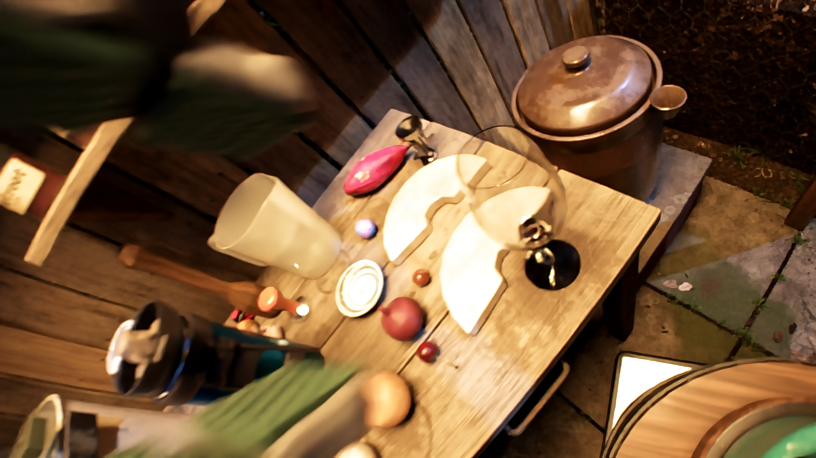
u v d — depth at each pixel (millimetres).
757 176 944
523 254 436
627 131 577
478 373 399
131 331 267
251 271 770
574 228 413
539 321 388
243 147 65
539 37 984
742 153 999
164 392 338
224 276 732
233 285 583
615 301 618
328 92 684
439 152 604
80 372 607
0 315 468
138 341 266
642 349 944
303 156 719
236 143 61
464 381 404
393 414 383
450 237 480
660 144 676
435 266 501
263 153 662
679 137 1144
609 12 945
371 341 503
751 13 648
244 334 436
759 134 901
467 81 897
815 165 817
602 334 1022
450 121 929
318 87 666
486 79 935
